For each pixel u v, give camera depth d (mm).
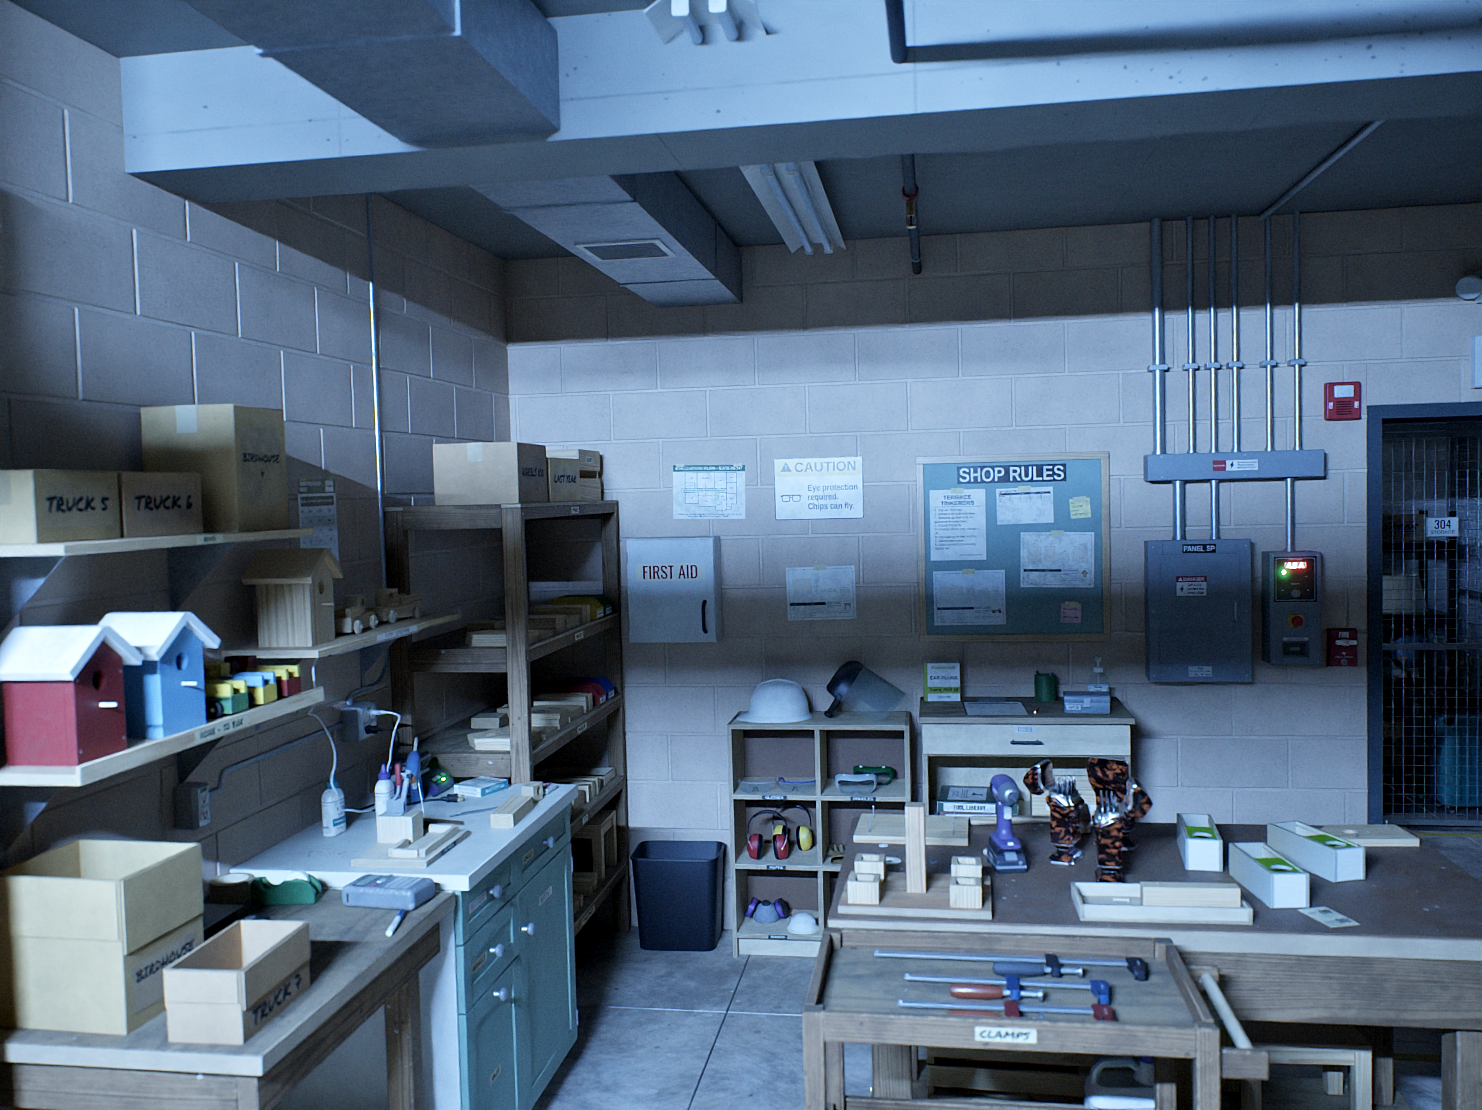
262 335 3259
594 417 5091
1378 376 4594
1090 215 4558
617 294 5051
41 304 2452
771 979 4578
